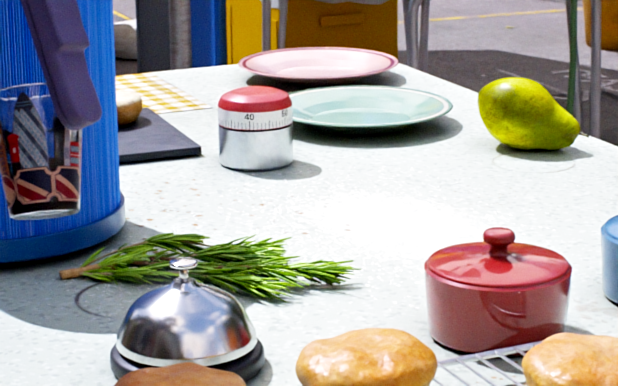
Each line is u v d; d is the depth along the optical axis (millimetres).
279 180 1213
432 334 868
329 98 1450
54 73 689
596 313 912
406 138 1346
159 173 1238
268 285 939
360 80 1596
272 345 868
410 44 2928
